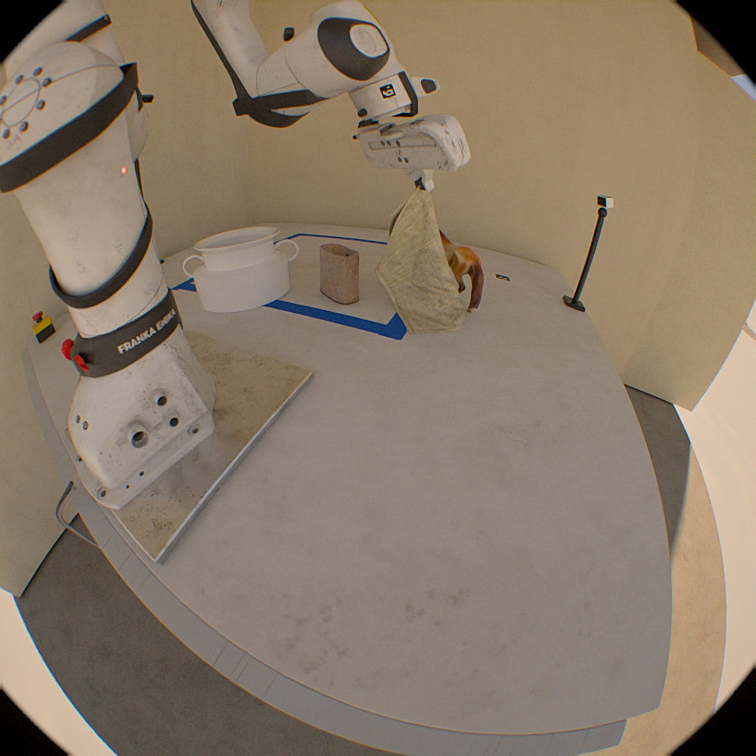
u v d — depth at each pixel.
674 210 0.555
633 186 0.615
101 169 0.098
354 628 0.156
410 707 0.104
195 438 0.260
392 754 0.292
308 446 0.288
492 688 0.109
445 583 0.184
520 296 0.649
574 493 0.240
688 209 0.529
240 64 0.168
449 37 0.536
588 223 0.811
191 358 0.279
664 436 1.196
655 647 0.081
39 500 0.530
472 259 0.471
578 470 0.262
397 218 0.425
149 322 0.204
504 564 0.193
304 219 1.318
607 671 0.087
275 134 1.054
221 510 0.223
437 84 0.255
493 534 0.216
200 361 0.374
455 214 1.043
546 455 0.282
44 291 0.504
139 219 0.164
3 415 0.394
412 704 0.106
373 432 0.307
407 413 0.331
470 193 0.962
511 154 0.793
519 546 0.204
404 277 0.513
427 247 0.449
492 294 0.637
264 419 0.299
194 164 0.908
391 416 0.326
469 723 0.087
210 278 0.468
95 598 0.493
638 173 0.570
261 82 0.183
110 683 0.254
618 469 0.257
